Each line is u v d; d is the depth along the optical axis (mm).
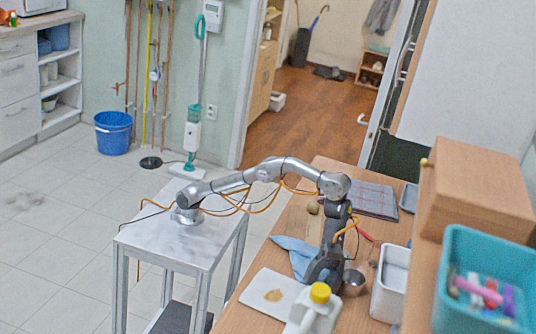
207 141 3771
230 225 1783
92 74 3840
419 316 723
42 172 3330
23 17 3274
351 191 1980
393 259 1526
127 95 3714
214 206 1870
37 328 2246
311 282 1403
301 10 6283
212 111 3640
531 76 1094
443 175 918
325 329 1131
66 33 3625
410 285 781
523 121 1138
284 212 1797
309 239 1675
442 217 874
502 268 814
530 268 794
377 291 1365
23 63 3234
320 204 1887
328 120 4999
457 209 860
